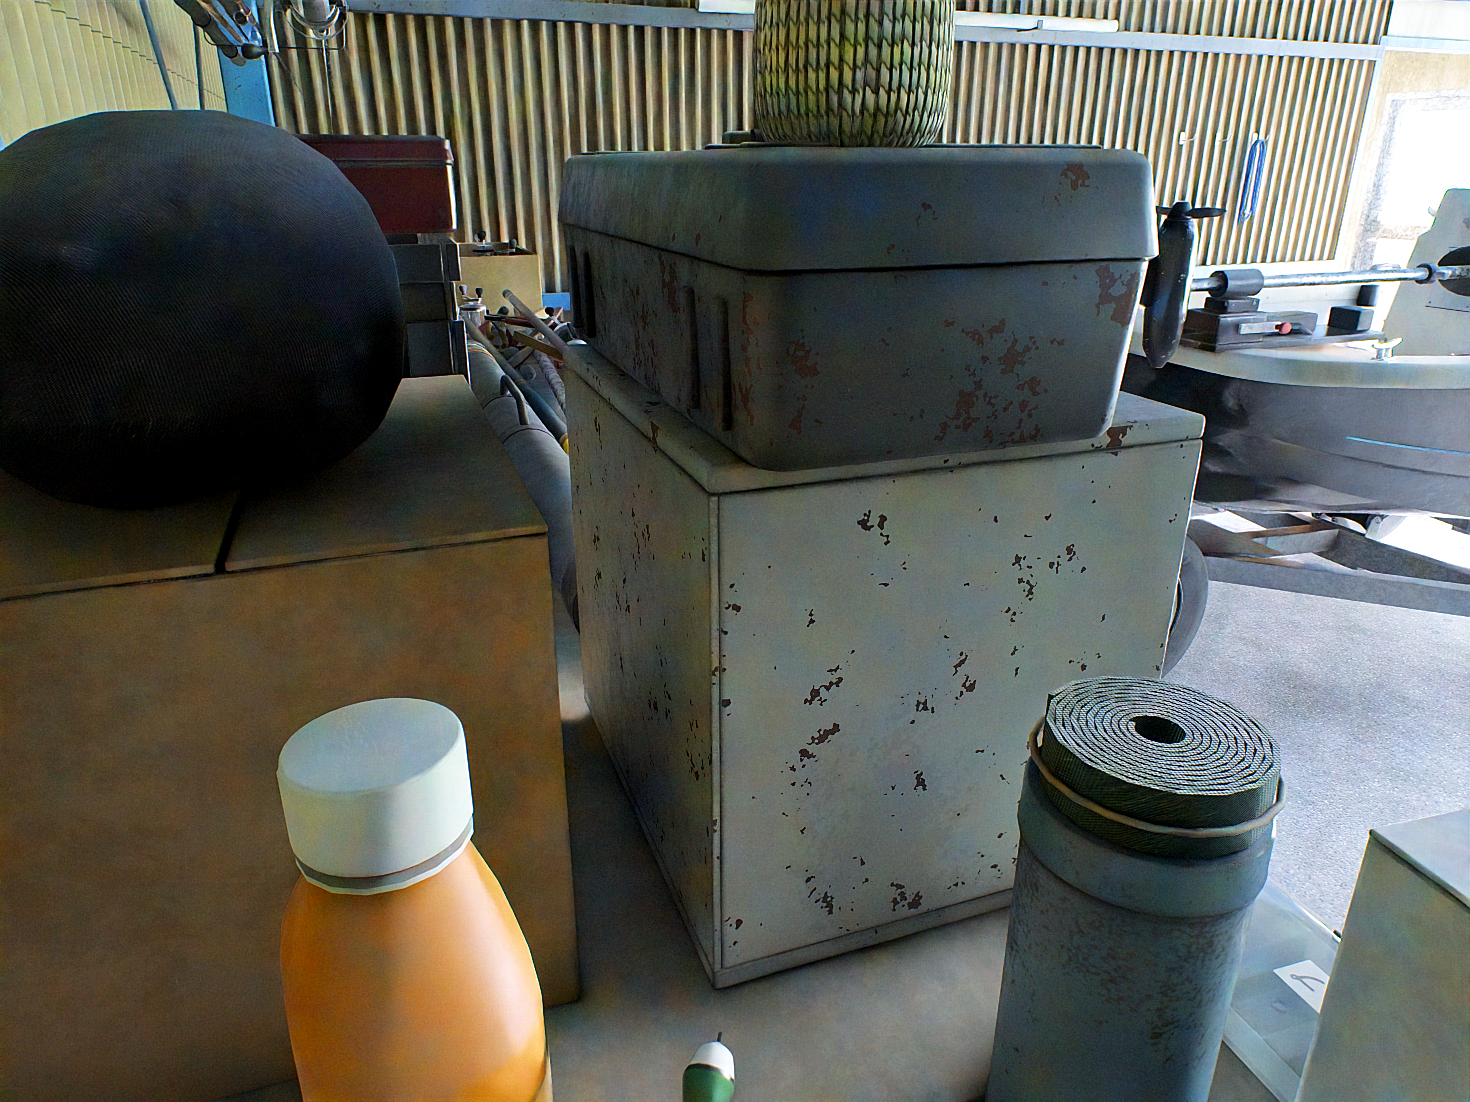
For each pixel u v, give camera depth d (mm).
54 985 388
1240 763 332
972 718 477
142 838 381
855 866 483
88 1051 403
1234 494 2662
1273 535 2969
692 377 415
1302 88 4636
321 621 376
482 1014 236
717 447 410
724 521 393
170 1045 415
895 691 454
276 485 445
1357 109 4789
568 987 479
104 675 355
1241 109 4543
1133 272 389
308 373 363
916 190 346
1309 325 2233
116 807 373
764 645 420
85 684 354
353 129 3348
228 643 367
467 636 399
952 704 469
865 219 341
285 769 233
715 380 381
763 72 366
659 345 466
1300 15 4481
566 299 3725
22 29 1130
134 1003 403
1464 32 4833
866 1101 432
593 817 620
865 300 353
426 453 494
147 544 375
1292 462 2350
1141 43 4196
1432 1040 304
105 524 396
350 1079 225
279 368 357
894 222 345
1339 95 4701
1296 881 2222
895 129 358
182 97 2257
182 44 2347
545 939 464
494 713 415
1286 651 3273
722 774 436
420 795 233
